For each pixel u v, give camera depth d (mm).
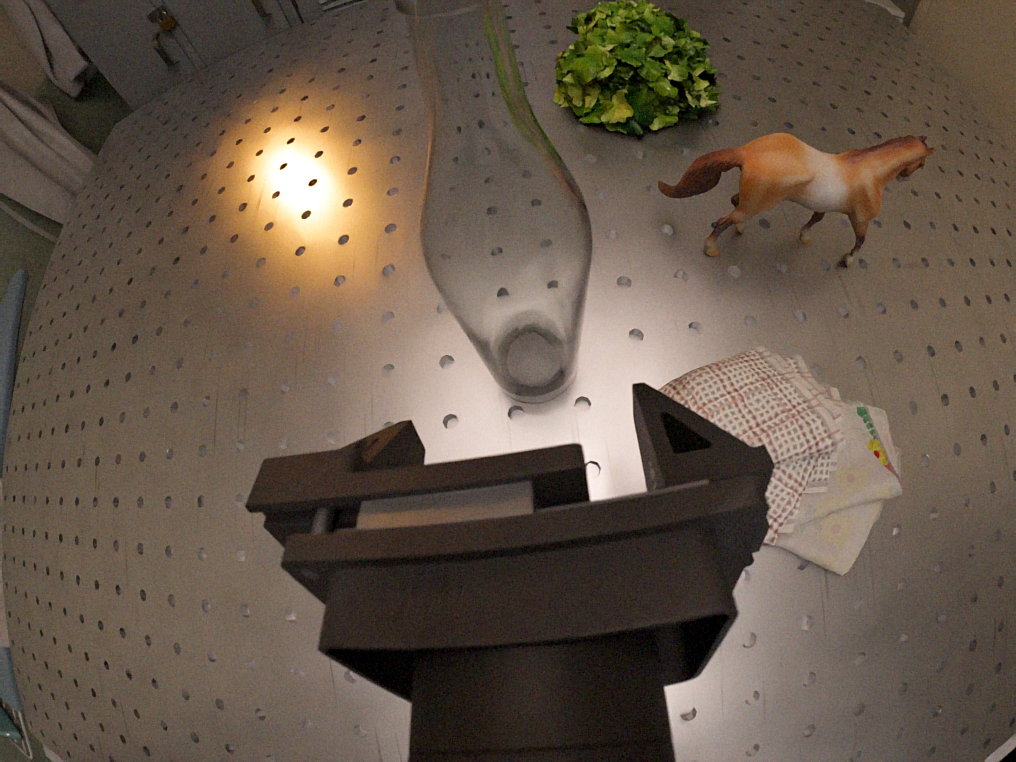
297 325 402
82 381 430
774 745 247
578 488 100
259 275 429
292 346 396
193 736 288
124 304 456
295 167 476
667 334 359
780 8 520
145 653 315
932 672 235
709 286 368
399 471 104
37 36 483
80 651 317
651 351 357
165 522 357
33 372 460
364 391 373
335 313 400
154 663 311
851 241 368
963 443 294
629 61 363
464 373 368
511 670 71
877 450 293
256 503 103
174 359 413
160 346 422
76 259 520
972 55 495
